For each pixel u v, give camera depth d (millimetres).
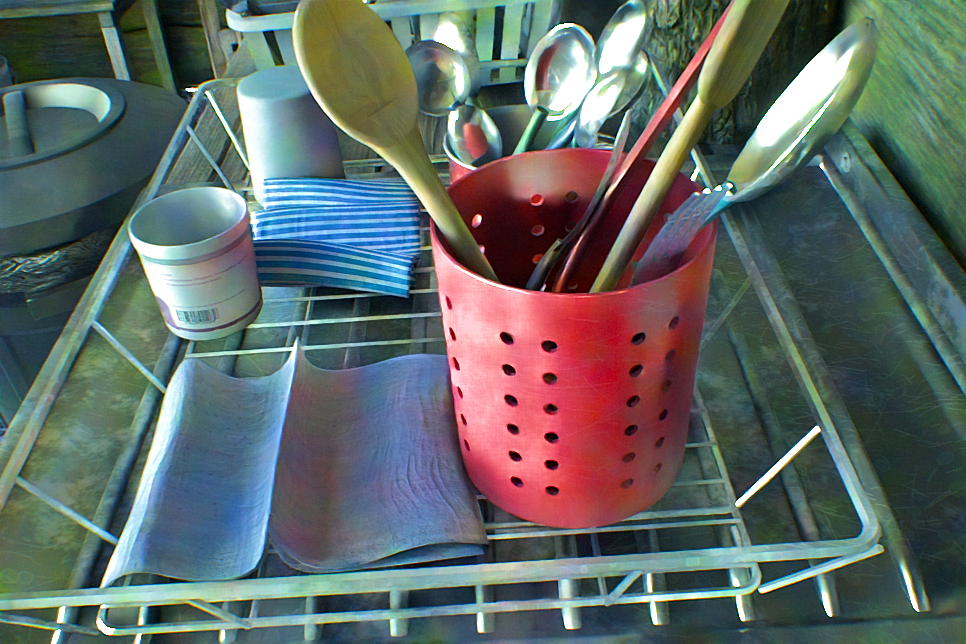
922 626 425
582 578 470
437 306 657
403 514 446
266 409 518
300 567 429
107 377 608
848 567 466
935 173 663
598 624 448
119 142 1328
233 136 762
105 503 516
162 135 1370
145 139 1348
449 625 452
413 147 388
